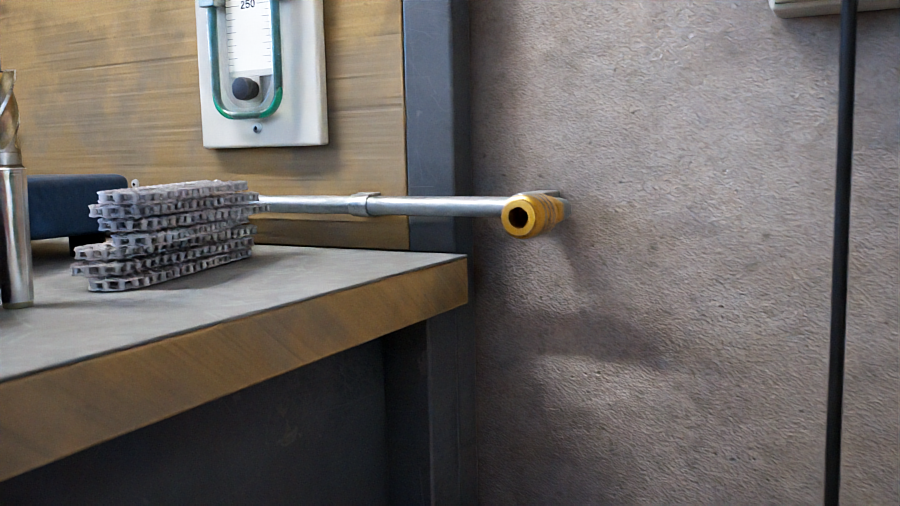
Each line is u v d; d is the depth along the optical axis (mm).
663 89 516
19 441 271
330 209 592
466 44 570
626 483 561
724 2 492
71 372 288
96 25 719
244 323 366
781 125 485
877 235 467
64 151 761
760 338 506
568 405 575
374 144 590
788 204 488
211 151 669
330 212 595
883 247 466
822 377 491
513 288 585
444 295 535
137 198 428
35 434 276
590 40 535
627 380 552
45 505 333
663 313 534
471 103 583
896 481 478
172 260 482
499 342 596
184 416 399
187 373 337
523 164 569
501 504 613
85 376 293
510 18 560
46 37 754
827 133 473
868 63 458
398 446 564
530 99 561
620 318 549
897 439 475
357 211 579
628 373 551
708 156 507
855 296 476
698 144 510
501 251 586
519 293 583
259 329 375
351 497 532
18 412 270
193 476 406
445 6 548
